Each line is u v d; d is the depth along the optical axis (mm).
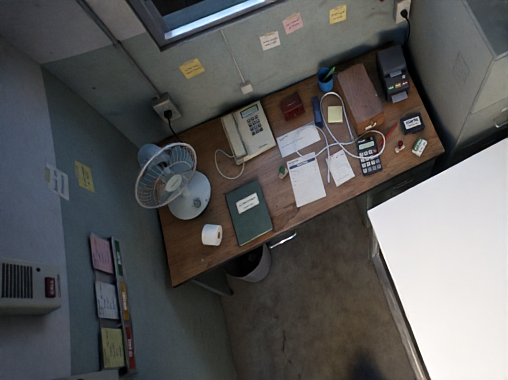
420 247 1595
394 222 1632
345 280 2377
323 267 2405
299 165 1816
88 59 1389
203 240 1640
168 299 1657
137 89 1578
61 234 1144
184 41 1502
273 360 2235
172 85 1641
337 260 2418
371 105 1798
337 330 2283
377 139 1857
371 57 2015
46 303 976
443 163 2099
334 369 2215
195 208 1723
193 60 1585
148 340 1402
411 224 1628
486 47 1348
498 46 1318
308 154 1834
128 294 1368
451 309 1514
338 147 1845
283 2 1561
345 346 2254
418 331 1489
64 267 1114
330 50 1906
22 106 1197
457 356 1459
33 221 1072
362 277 2382
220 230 1684
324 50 1887
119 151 1648
